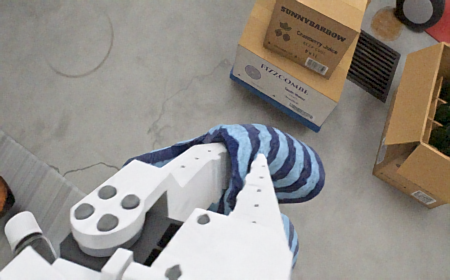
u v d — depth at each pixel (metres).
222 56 1.482
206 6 1.542
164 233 0.107
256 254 0.093
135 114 1.382
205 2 1.547
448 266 1.320
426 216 1.365
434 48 1.220
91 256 0.099
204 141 0.177
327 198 1.353
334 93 1.141
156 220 0.112
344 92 1.482
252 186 0.137
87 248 0.098
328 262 1.289
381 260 1.306
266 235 0.099
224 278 0.086
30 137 1.325
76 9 1.487
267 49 1.165
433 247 1.335
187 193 0.136
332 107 1.167
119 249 0.096
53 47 1.431
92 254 0.098
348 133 1.433
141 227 0.106
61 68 1.409
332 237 1.314
